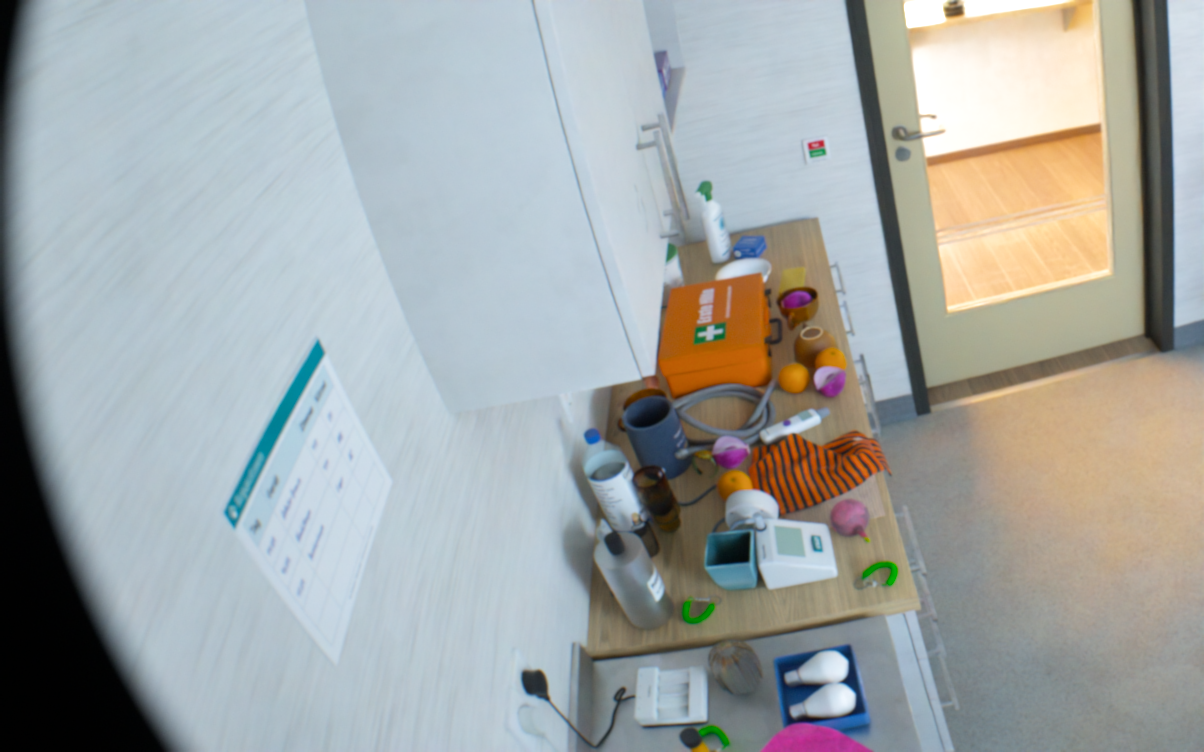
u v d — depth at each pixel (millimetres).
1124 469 2905
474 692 863
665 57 2387
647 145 1367
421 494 924
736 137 2719
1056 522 2722
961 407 3316
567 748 1068
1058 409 3241
